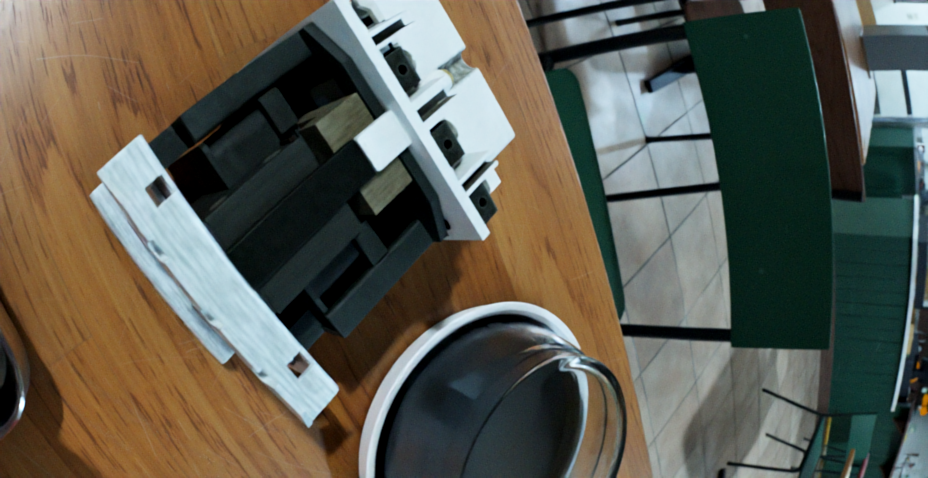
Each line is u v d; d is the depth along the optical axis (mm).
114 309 158
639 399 1736
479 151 172
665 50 1772
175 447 171
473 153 159
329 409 215
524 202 280
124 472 156
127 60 156
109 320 157
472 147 170
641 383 1735
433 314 247
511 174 274
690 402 2004
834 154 835
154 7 159
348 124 133
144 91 162
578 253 309
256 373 110
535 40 1347
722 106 624
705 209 1976
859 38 1291
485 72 261
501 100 268
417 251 159
